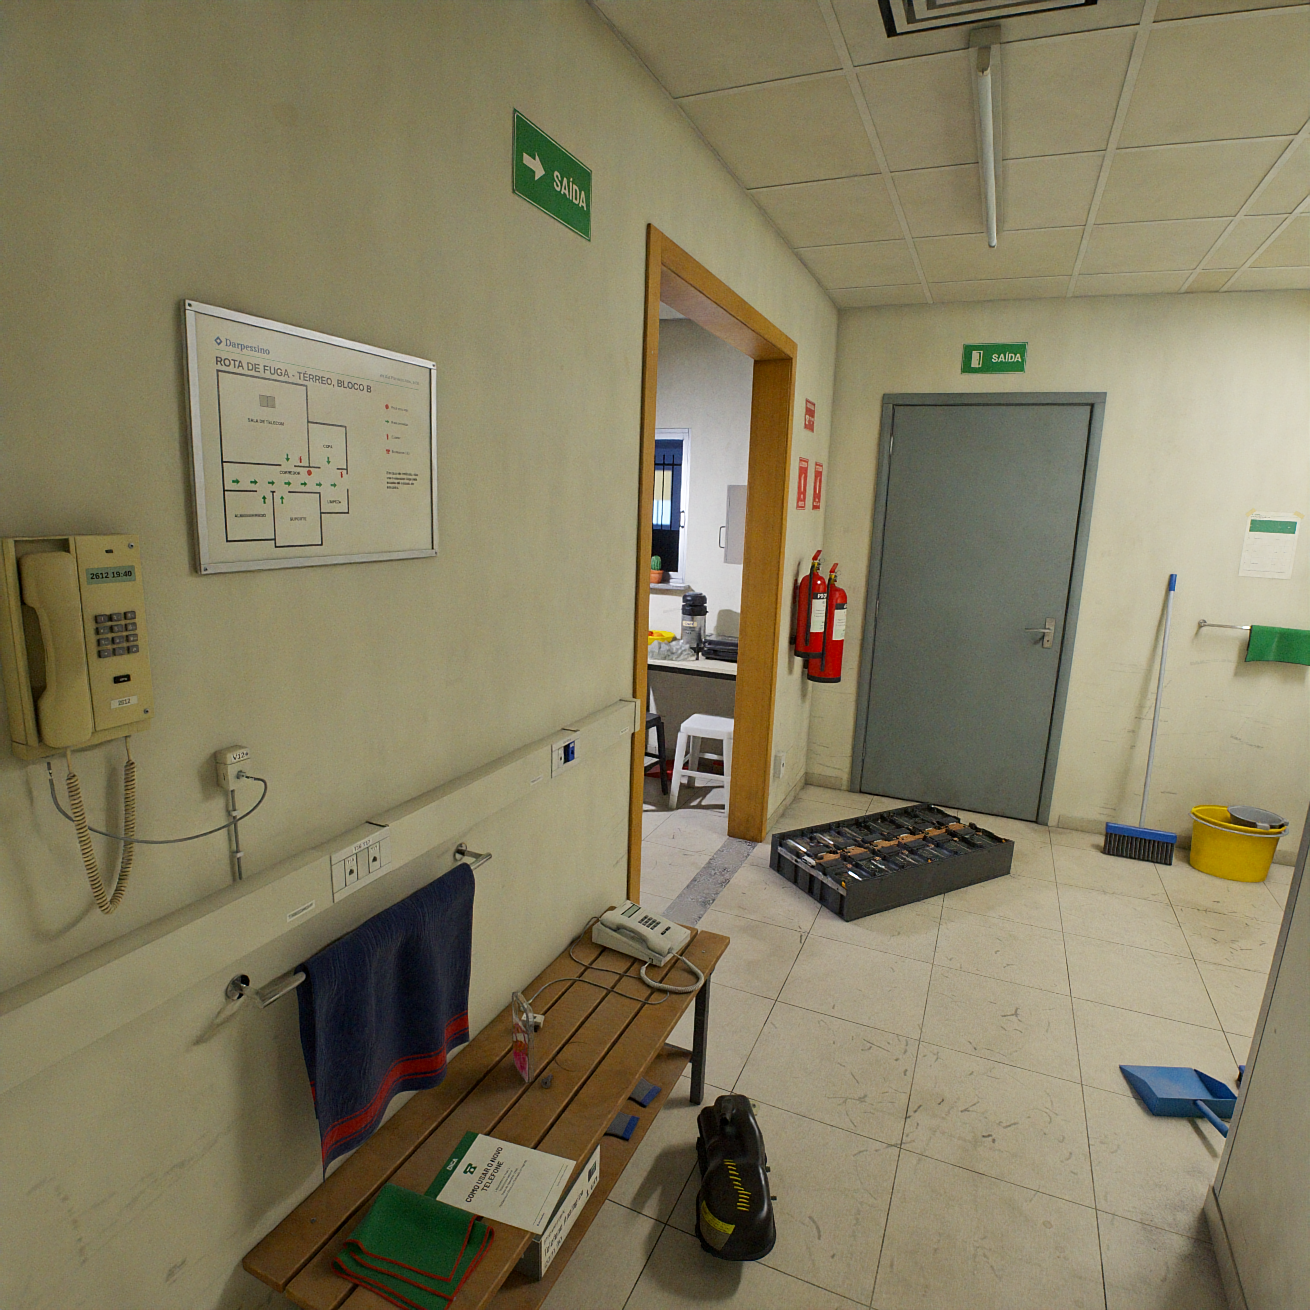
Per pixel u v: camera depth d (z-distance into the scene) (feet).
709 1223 5.031
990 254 9.840
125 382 2.696
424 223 3.962
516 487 5.007
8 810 2.497
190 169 2.801
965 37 5.267
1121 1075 7.020
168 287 2.792
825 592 11.996
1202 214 8.055
